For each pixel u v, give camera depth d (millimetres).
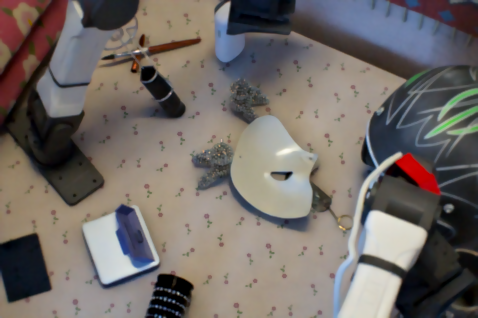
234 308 1301
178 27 1539
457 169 1138
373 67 1508
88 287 1313
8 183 1394
